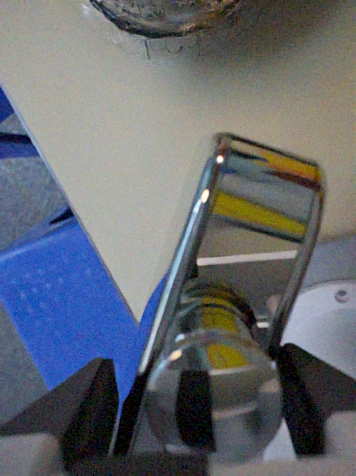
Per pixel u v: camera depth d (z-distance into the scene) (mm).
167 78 299
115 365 720
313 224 79
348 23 262
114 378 100
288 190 80
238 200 78
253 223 79
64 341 735
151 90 305
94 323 705
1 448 63
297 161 85
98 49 306
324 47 269
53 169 344
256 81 285
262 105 288
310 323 292
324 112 279
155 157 318
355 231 295
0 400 1476
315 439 73
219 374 65
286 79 279
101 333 710
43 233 720
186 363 66
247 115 292
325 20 265
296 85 279
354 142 279
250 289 81
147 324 92
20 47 322
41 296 720
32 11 311
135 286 355
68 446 72
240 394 66
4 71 331
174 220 109
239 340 68
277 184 80
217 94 293
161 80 301
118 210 339
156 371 67
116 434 91
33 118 336
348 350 247
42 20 311
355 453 56
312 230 79
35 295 723
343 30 264
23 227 1250
